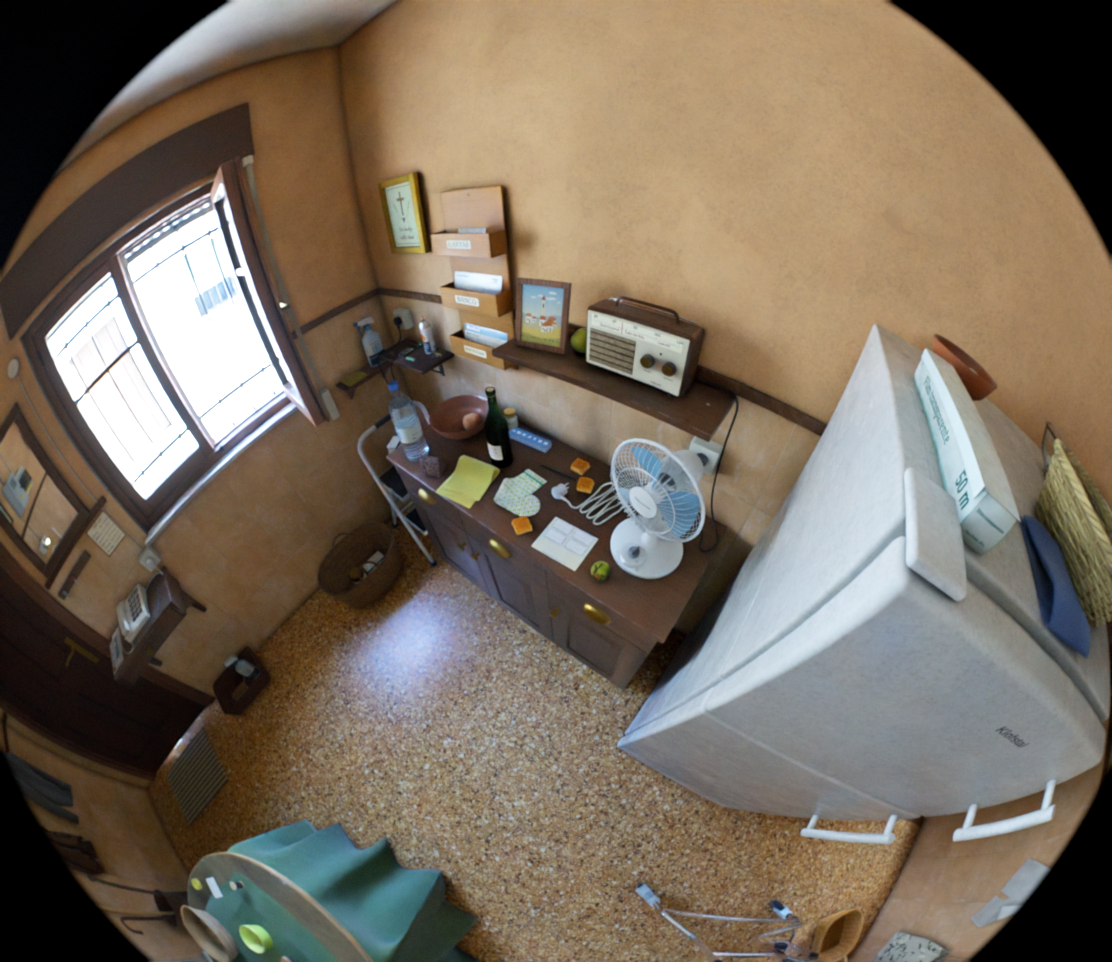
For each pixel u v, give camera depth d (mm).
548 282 804
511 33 342
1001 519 133
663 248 665
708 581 1348
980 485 144
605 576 958
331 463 1669
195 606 1170
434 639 1744
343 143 801
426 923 680
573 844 1140
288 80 393
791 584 416
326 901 545
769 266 554
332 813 1141
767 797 665
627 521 1087
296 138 638
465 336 1229
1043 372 215
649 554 998
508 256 915
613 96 431
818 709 299
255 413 1253
